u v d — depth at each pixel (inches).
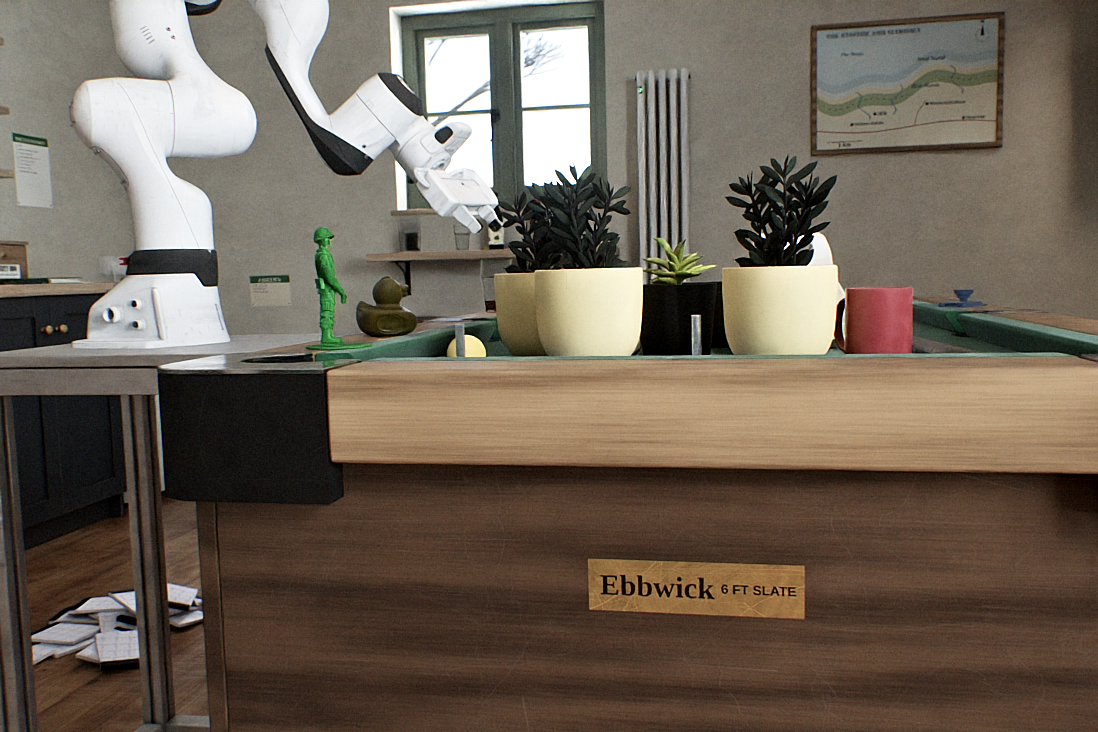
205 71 56.72
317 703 39.24
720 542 35.37
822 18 162.20
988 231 160.52
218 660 39.93
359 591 38.38
